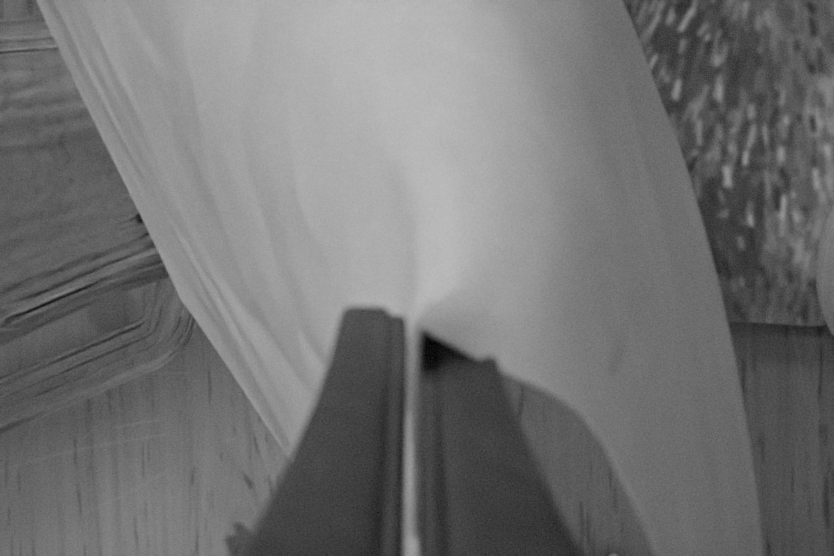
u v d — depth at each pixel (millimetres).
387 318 149
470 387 135
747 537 272
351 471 122
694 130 458
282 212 190
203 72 207
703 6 455
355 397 133
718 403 258
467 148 153
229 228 224
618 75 218
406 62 164
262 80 189
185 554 468
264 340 242
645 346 181
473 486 120
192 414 464
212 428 465
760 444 473
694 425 217
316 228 180
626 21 272
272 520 115
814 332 470
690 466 206
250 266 221
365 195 166
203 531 467
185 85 217
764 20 456
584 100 181
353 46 171
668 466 185
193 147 225
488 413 131
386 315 149
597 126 182
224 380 464
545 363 146
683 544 191
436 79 161
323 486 119
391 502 119
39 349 461
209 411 464
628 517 473
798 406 472
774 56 457
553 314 149
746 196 460
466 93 159
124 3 239
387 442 128
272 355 242
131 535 466
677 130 458
